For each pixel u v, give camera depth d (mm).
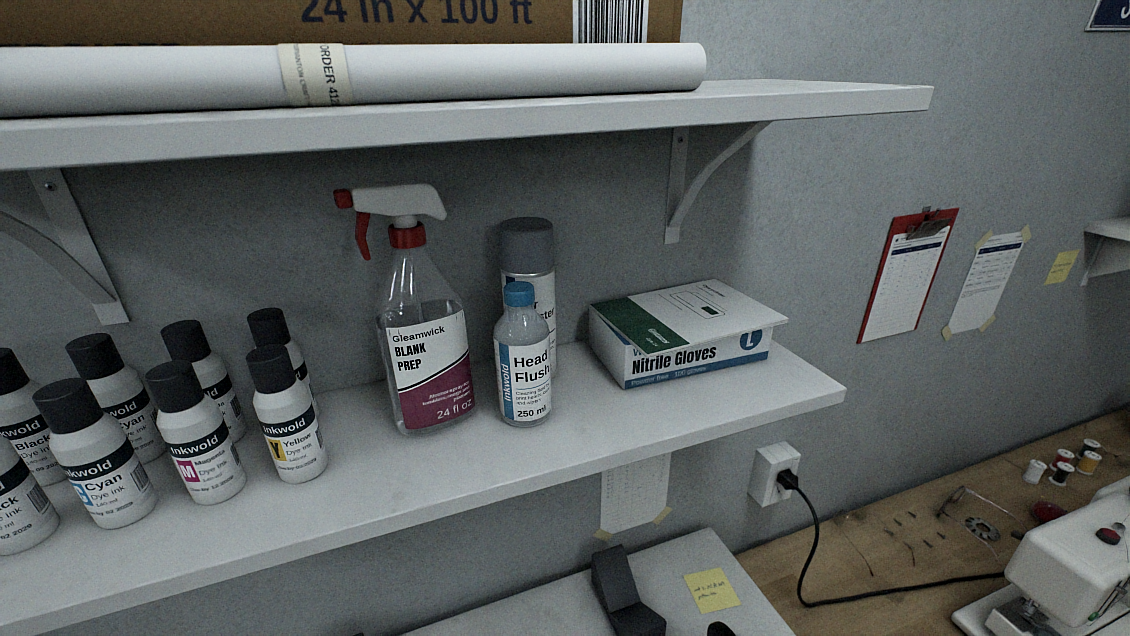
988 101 843
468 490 494
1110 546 803
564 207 658
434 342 521
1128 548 800
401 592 849
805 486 1155
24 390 477
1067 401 1458
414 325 503
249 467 527
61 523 466
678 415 593
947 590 1052
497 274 665
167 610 706
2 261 480
